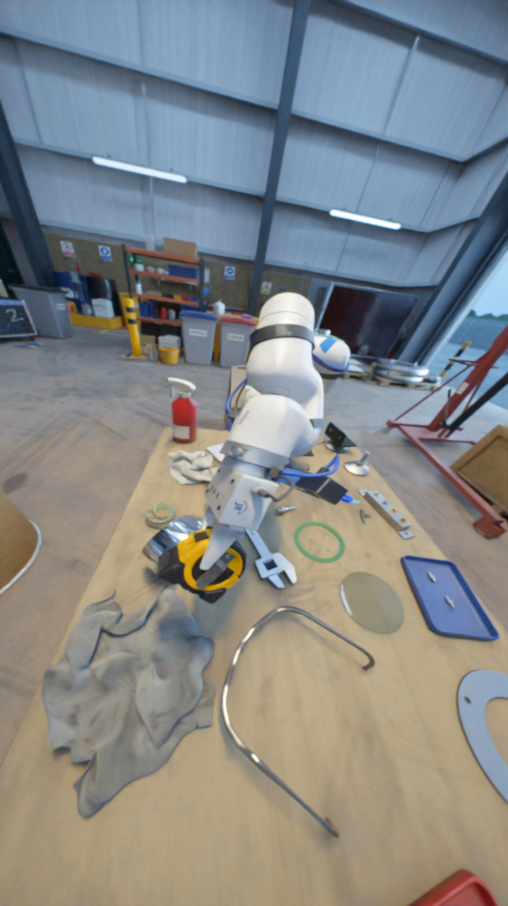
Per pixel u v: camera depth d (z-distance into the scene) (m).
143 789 0.250
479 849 0.246
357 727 0.307
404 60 4.092
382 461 2.141
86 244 5.263
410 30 3.900
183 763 0.267
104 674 0.300
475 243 4.056
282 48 3.929
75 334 4.725
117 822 0.233
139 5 3.546
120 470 1.604
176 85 4.093
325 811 0.253
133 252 3.386
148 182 4.836
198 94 4.171
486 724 0.325
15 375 2.691
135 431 2.033
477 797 0.273
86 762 0.259
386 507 0.629
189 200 5.056
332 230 5.570
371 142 4.694
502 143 4.279
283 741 0.289
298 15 3.431
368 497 0.670
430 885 0.227
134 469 1.630
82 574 1.027
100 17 3.639
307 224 5.464
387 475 1.963
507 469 1.660
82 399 2.406
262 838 0.236
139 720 0.285
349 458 0.860
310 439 0.305
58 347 3.826
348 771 0.277
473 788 0.278
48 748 0.264
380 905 0.216
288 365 0.288
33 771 0.251
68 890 0.205
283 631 0.385
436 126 4.617
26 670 0.765
